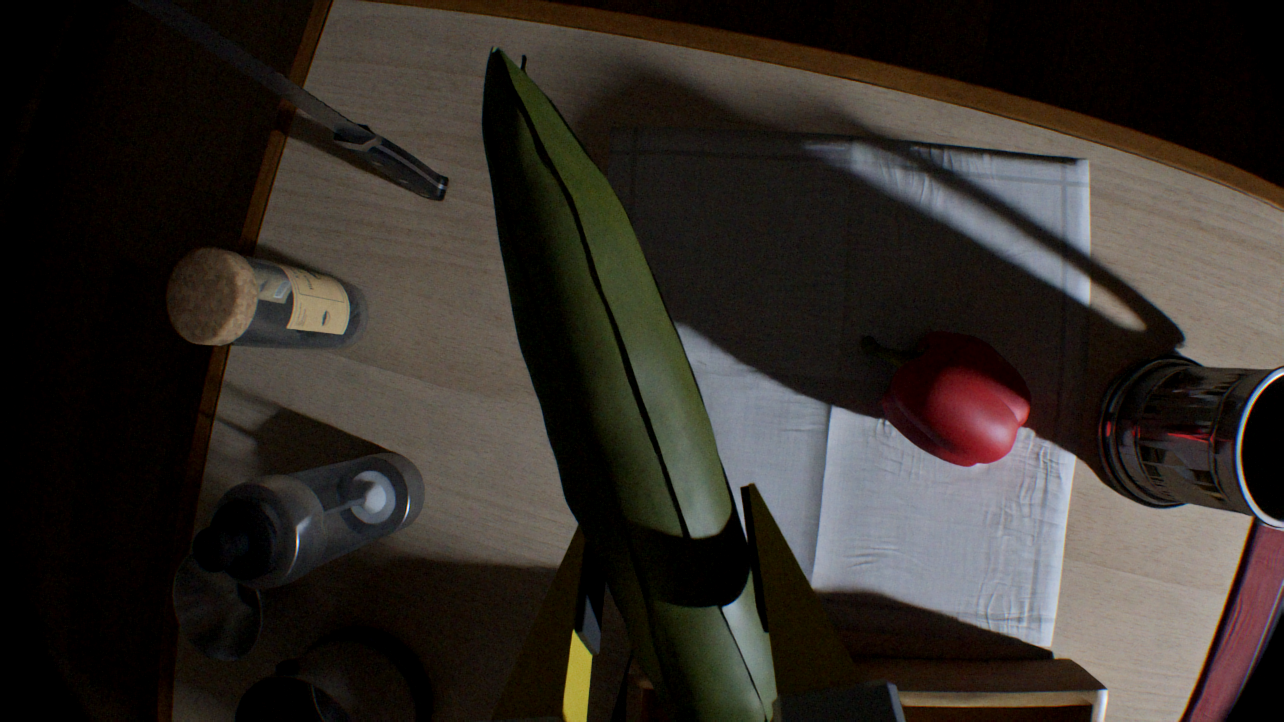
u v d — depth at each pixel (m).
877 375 0.403
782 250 0.415
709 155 0.424
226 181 1.327
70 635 1.352
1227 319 0.372
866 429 0.402
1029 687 0.337
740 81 0.424
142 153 1.369
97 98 1.407
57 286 1.394
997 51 1.118
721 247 0.420
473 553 0.434
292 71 0.473
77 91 1.423
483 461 0.436
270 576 0.301
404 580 0.440
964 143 0.402
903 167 0.407
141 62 1.389
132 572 1.322
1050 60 1.104
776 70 0.421
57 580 1.363
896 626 0.394
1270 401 0.310
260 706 0.385
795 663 0.103
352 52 0.466
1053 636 0.380
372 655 0.408
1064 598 0.380
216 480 0.465
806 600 0.112
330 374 0.455
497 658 0.428
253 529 0.292
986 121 0.401
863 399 0.403
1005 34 1.117
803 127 0.417
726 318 0.417
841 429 0.404
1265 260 0.369
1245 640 0.357
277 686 0.355
